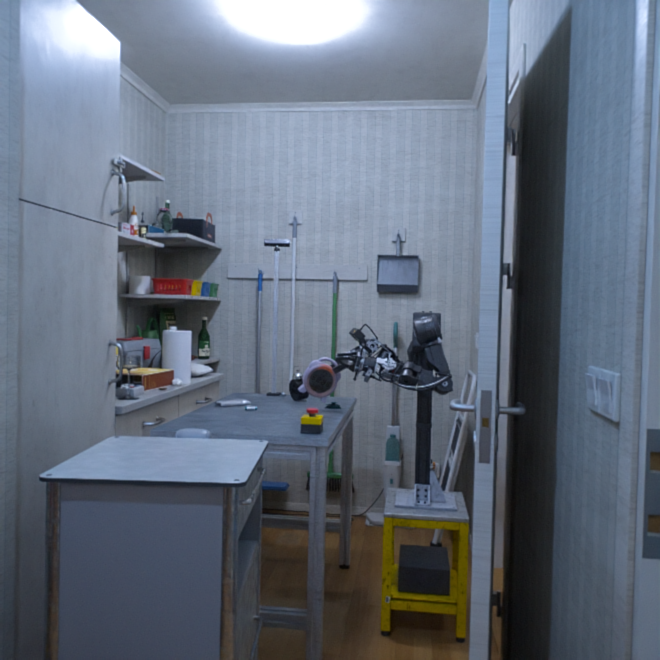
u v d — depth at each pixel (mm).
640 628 989
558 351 1573
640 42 1019
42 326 1744
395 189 3919
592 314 1287
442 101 3834
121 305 3532
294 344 4019
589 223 1328
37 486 1742
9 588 1561
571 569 1396
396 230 3905
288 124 3989
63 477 1365
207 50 3180
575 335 1415
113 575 1380
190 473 1422
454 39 2984
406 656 2364
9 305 1529
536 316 1862
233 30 2945
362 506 3992
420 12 2725
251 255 4038
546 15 1843
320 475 2155
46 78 1732
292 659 2325
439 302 3904
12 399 1551
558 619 1502
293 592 2875
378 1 2638
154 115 3907
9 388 1538
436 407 3922
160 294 3471
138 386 2482
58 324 1822
